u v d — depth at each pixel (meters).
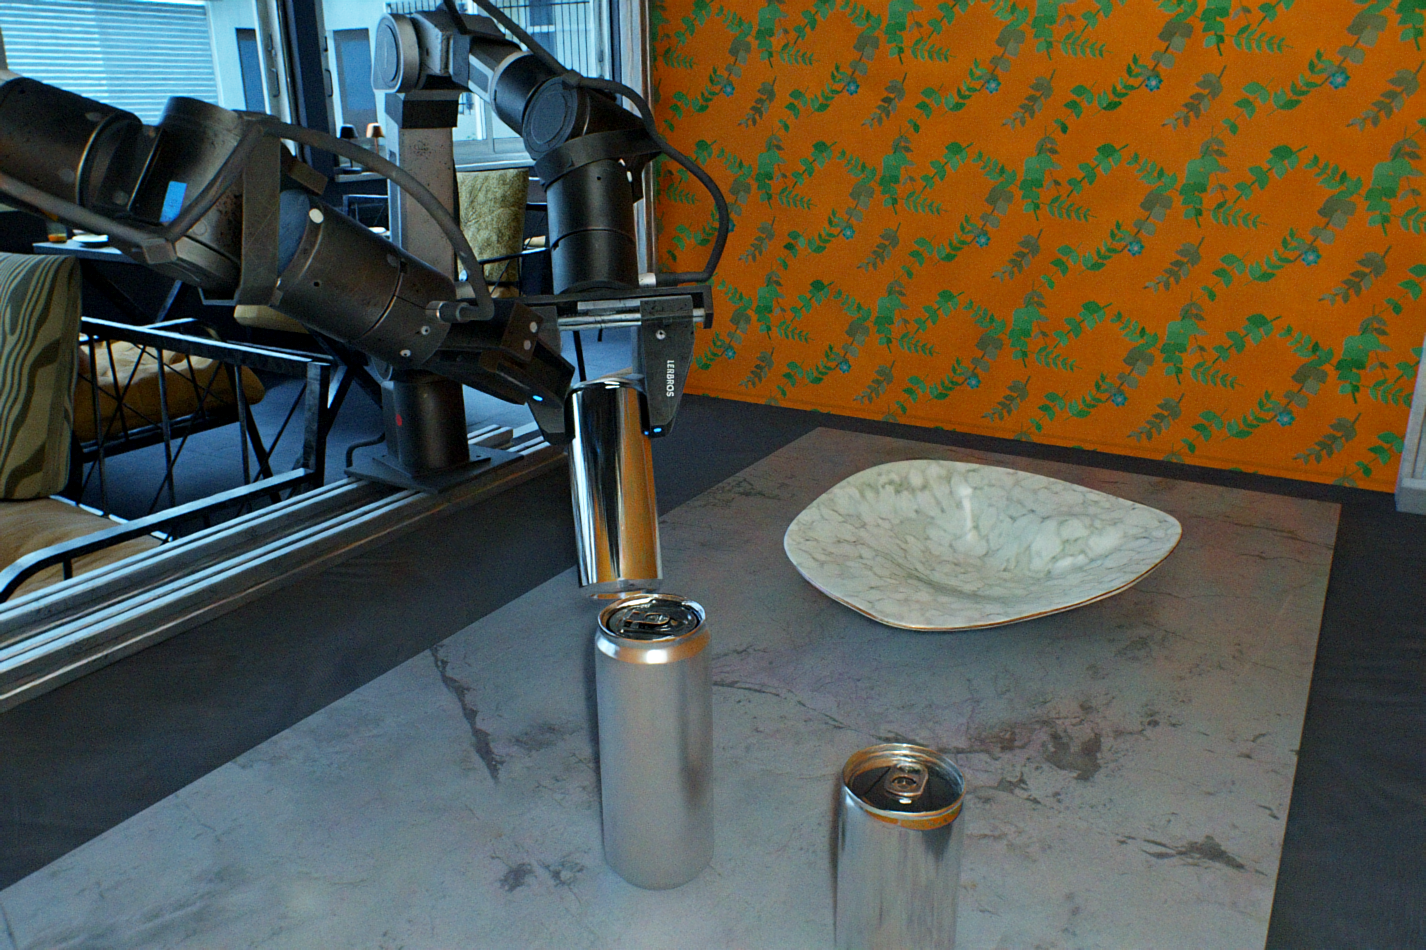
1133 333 1.215
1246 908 0.553
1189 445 1.217
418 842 0.610
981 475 0.994
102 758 0.696
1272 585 0.914
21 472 2.091
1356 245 1.085
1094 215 1.202
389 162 0.471
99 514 2.220
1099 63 1.158
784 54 1.333
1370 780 0.658
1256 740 0.696
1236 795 0.642
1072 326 1.247
